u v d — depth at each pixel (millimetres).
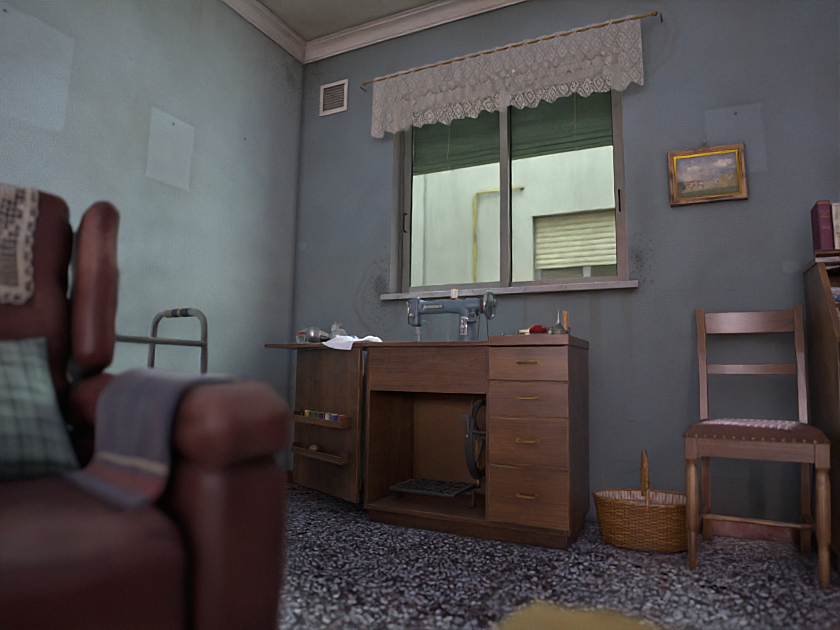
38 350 1106
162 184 2409
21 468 903
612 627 586
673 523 1911
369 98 3102
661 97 2394
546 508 1947
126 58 2254
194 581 756
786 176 2146
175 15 2485
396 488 2291
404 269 2998
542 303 2542
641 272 2361
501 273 2748
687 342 2252
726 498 2128
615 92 2621
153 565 677
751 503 2087
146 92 2341
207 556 757
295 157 3258
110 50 2187
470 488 2333
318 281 3128
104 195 2157
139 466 829
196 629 744
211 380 860
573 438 2020
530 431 2002
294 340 3162
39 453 927
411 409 2684
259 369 2929
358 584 1612
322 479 2485
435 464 2626
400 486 2321
